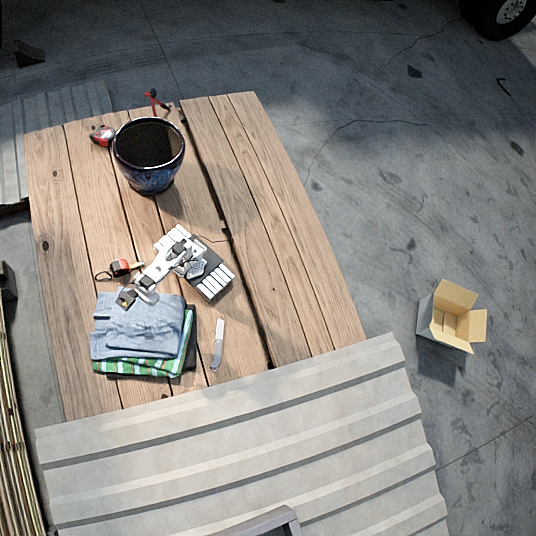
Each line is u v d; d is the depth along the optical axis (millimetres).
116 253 1410
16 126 2671
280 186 1497
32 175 1517
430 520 1100
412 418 1215
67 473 1189
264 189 1492
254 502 1160
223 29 3217
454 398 2220
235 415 1223
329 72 3059
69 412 1250
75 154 1544
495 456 2092
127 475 1189
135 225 1443
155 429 1212
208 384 1291
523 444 2103
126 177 1341
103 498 1149
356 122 2877
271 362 1342
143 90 2947
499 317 2382
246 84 2977
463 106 3020
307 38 3210
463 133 2904
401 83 3064
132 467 1196
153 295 1133
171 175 1326
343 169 2725
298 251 1418
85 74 3018
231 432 1227
